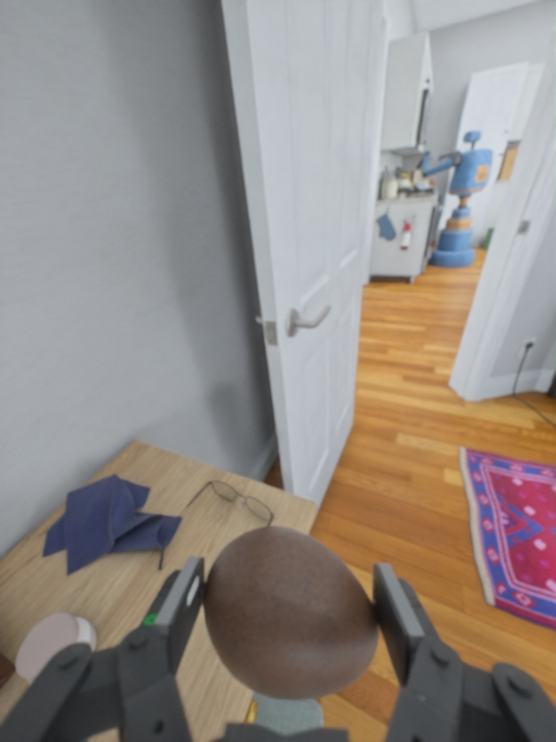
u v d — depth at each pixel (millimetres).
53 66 435
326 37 563
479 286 1524
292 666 104
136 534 449
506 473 1318
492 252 1416
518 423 1567
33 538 477
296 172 550
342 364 1170
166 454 603
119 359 608
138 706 71
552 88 1073
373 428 1628
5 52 388
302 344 725
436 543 1107
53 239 467
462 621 916
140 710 71
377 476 1370
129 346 625
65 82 451
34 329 463
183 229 710
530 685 80
